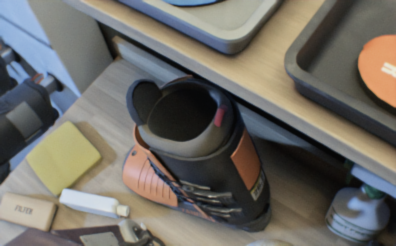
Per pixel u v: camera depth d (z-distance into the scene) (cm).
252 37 34.2
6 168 107.0
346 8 34.3
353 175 62.5
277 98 32.3
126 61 103.8
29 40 99.3
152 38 36.3
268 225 82.3
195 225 83.6
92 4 38.8
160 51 37.3
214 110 61.7
